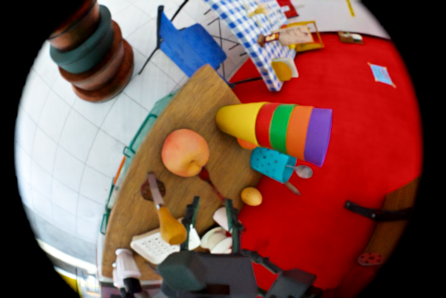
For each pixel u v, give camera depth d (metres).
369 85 0.232
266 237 0.333
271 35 0.381
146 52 0.690
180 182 0.258
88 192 0.634
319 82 0.470
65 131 0.429
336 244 0.169
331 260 0.146
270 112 0.159
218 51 0.625
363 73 0.261
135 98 0.778
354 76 0.309
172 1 0.547
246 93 0.840
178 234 0.101
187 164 0.176
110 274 0.145
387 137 0.146
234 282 0.068
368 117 0.232
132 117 0.807
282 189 0.394
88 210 0.626
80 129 0.531
